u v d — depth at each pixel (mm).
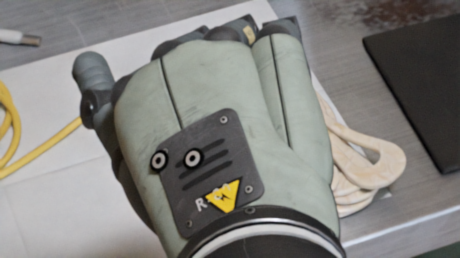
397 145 752
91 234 714
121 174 500
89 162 751
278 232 415
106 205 728
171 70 481
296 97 464
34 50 821
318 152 455
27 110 783
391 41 807
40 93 793
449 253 783
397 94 775
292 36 482
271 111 463
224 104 463
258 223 419
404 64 792
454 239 738
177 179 457
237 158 449
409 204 721
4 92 788
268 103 465
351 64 801
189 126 463
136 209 486
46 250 707
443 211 717
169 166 461
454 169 734
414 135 757
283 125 458
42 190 738
